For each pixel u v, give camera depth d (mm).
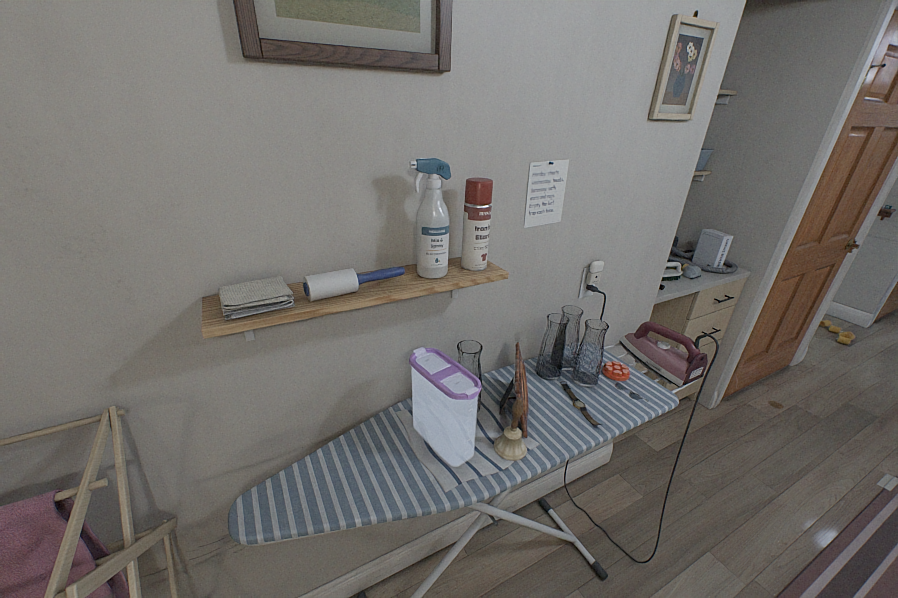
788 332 2639
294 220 835
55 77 589
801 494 1929
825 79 1724
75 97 608
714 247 2062
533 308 1312
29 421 756
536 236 1184
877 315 3574
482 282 960
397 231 960
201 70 665
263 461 1050
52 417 772
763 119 1944
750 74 1955
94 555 707
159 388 846
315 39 717
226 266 809
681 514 1811
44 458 795
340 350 1022
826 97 1732
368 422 1057
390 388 1157
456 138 933
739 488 1948
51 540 634
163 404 863
